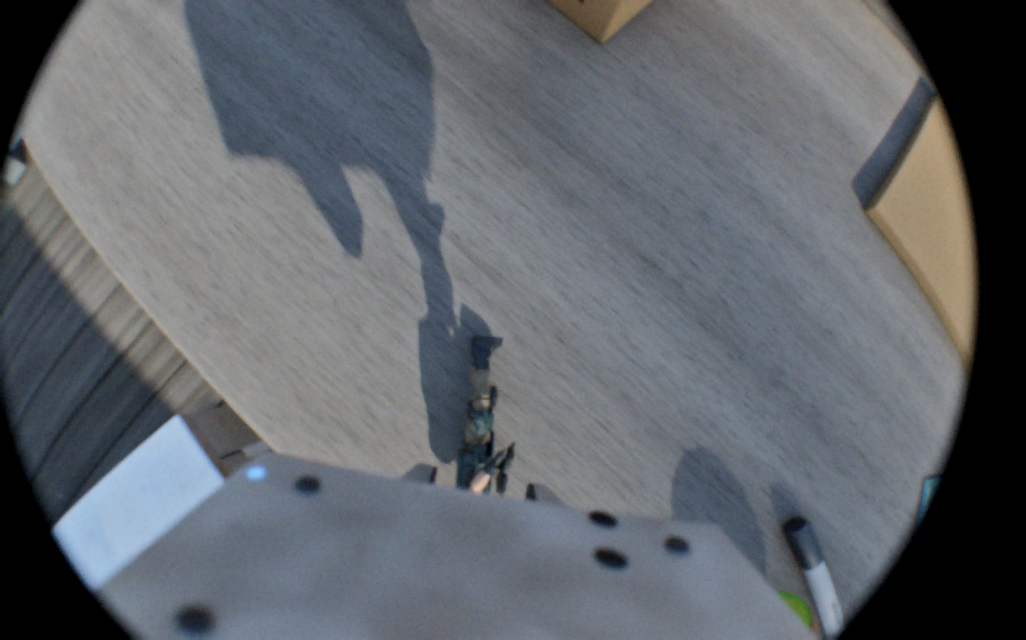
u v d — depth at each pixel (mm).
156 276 251
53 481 966
